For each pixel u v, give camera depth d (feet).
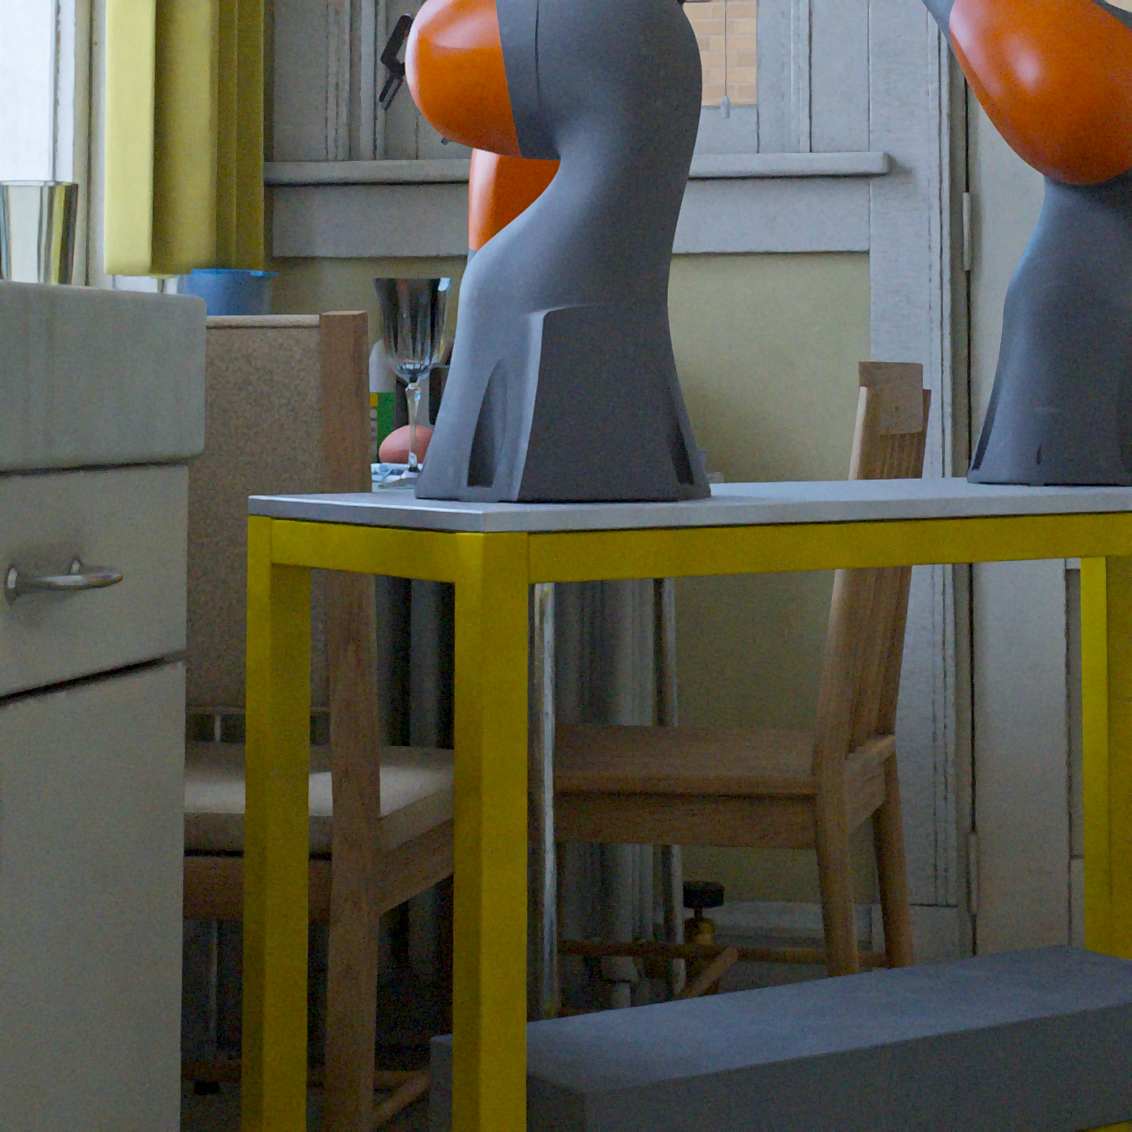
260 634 7.936
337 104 13.045
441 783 9.285
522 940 7.003
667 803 10.068
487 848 6.966
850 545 7.663
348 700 8.553
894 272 12.493
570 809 10.135
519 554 7.075
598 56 7.706
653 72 7.741
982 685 12.356
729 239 12.652
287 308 13.079
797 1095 7.717
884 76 12.572
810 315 12.615
